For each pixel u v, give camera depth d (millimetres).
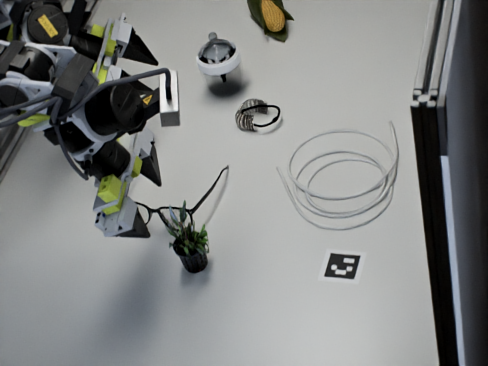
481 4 1043
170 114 1318
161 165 1747
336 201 1610
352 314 1449
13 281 1618
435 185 839
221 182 1690
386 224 1557
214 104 1836
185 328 1487
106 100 1295
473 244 1046
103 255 1622
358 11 1953
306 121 1757
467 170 962
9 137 1829
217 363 1432
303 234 1574
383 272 1492
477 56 1020
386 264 1502
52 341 1516
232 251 1577
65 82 1278
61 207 1719
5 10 1634
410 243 1521
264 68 1883
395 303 1448
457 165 878
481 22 1049
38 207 1730
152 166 1488
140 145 1459
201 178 1706
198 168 1724
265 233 1590
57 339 1517
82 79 1294
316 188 1639
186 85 1890
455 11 858
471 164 998
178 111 1317
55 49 1326
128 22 2071
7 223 1716
